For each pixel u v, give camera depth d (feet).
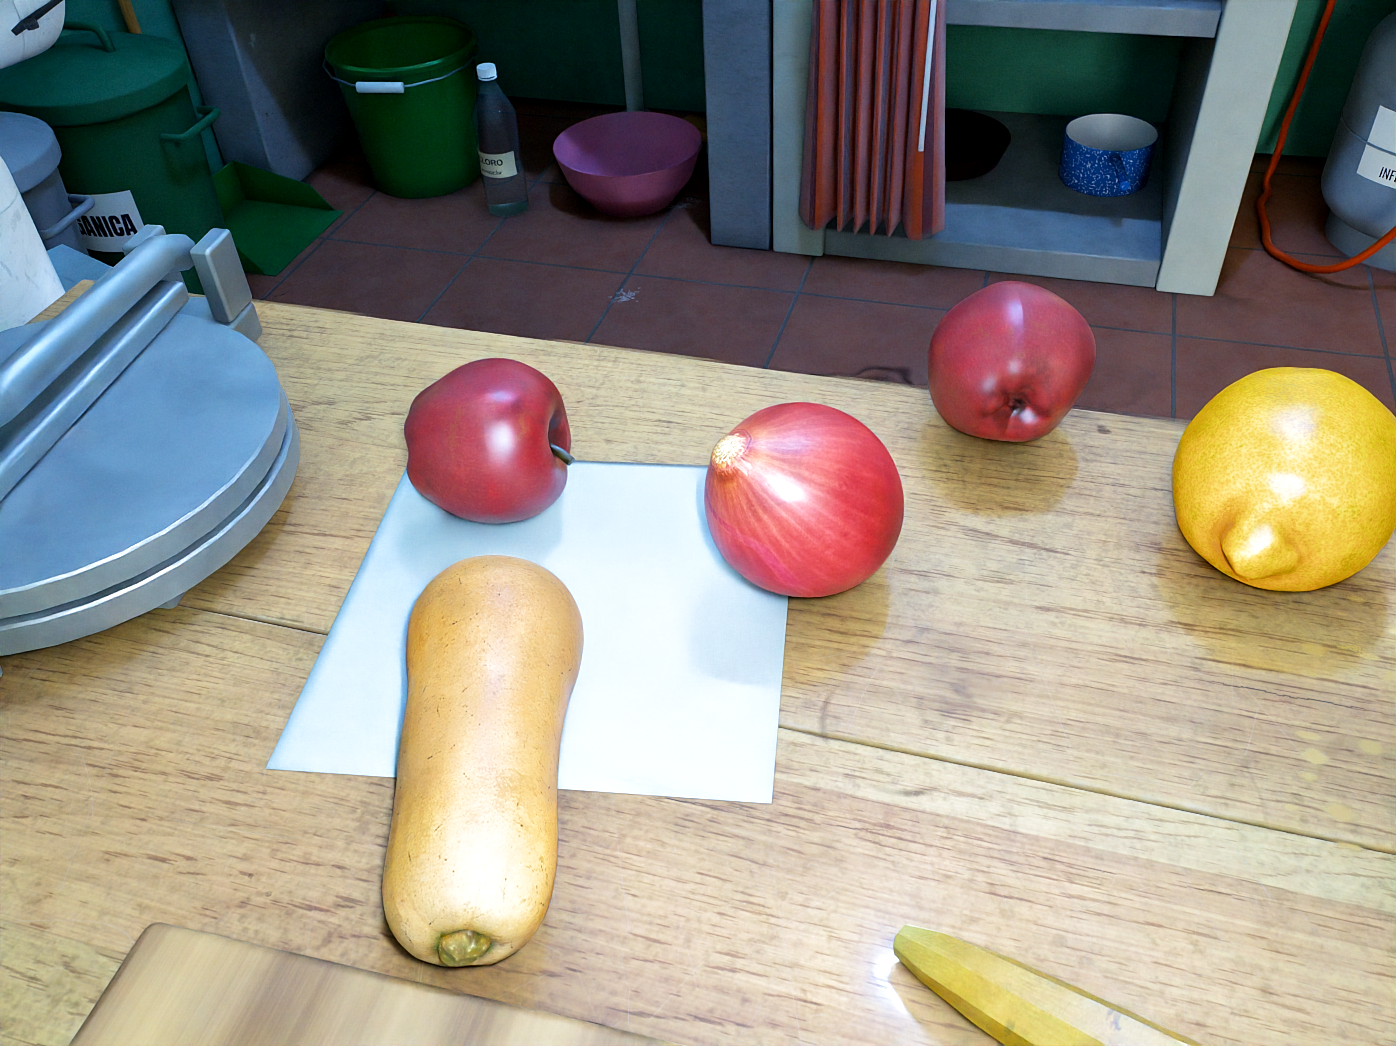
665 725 1.343
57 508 1.467
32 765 1.344
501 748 1.132
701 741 1.324
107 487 1.493
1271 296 6.394
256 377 1.661
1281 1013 1.073
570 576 1.530
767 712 1.350
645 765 1.303
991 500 1.604
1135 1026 0.982
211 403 1.619
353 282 6.950
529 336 6.438
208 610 1.525
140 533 1.425
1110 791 1.258
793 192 6.709
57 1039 1.107
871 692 1.367
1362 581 1.463
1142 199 6.919
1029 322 1.529
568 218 7.422
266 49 7.412
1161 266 6.388
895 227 6.585
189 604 1.531
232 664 1.444
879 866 1.199
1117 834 1.215
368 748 1.338
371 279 6.967
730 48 6.280
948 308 6.456
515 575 1.261
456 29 7.645
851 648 1.418
